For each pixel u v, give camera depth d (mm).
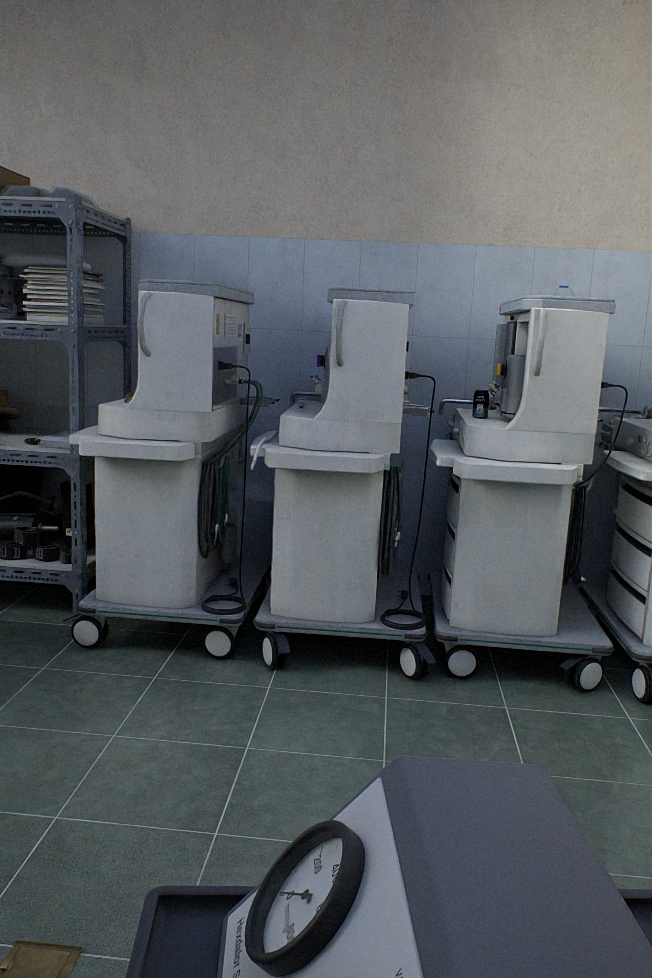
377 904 277
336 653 2979
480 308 3439
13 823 1892
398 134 3338
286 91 3348
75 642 2969
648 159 3264
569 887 270
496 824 302
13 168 3517
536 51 3228
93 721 2390
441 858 279
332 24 3282
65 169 3496
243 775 2139
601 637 2763
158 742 2288
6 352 3678
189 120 3407
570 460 2626
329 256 3458
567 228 3345
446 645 2800
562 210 3333
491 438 2641
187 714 2460
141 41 3365
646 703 2681
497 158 3319
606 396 3458
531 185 3326
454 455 2713
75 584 3149
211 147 3420
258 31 3314
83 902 1646
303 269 3480
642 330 3392
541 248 3368
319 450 2692
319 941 281
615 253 3344
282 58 3325
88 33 3380
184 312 2650
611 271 3359
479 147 3317
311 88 3336
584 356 2558
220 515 2989
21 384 3700
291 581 2781
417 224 3399
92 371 3656
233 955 324
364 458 2582
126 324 3599
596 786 2165
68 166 3493
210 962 338
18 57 3425
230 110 3384
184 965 336
